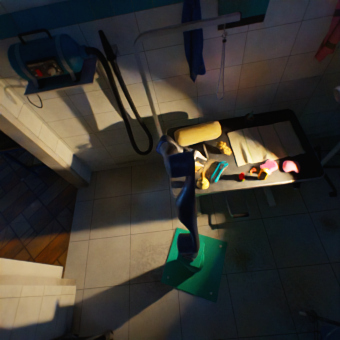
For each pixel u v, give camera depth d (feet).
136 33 3.695
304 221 5.783
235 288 5.239
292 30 3.886
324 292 4.955
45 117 5.183
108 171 7.506
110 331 5.024
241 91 5.018
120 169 7.477
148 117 5.493
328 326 4.193
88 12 3.361
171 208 6.499
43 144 5.304
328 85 5.093
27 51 3.271
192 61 4.017
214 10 3.493
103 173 7.494
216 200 6.425
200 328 4.945
